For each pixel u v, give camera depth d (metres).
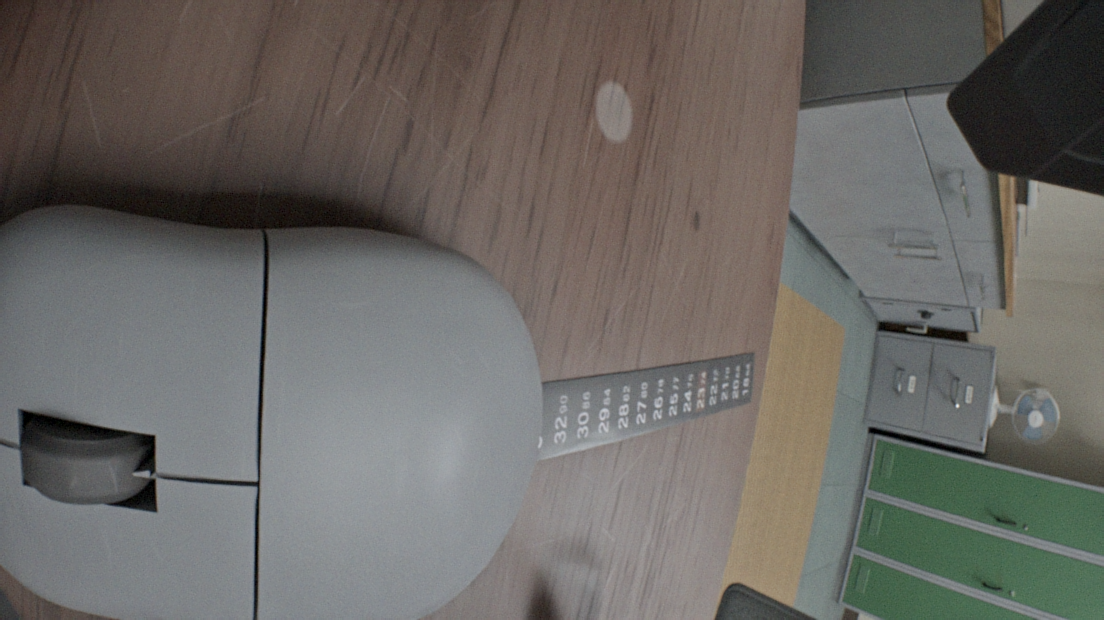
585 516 0.147
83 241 0.050
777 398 1.766
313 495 0.062
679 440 0.174
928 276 1.601
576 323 0.139
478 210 0.118
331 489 0.063
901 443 2.469
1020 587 1.777
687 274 0.169
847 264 1.809
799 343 1.858
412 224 0.108
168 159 0.076
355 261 0.069
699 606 0.195
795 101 0.218
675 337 0.167
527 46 0.123
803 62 1.013
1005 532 1.905
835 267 2.080
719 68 0.175
